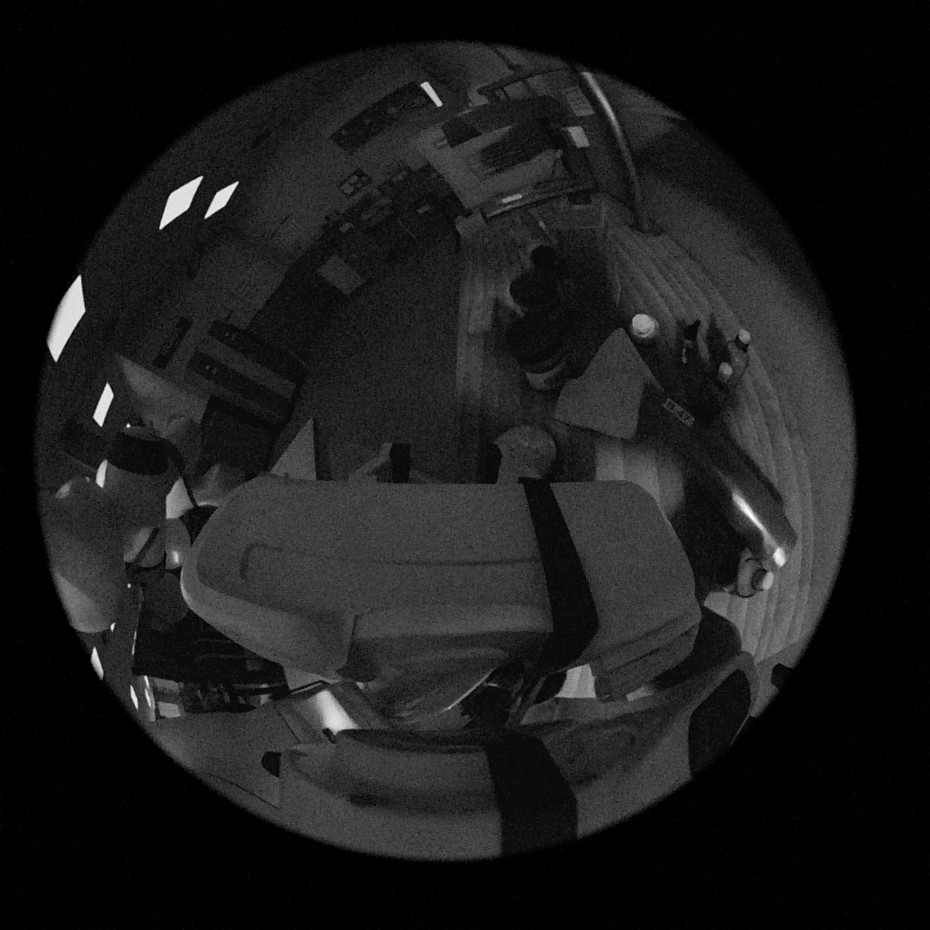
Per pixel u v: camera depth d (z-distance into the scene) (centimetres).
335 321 385.7
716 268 18.6
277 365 317.9
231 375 253.7
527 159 52.8
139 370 158.3
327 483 10.0
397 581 6.8
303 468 61.8
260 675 158.5
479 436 39.1
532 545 7.7
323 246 340.9
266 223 259.6
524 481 10.4
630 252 32.6
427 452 165.0
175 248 125.8
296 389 350.2
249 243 279.8
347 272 355.4
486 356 43.9
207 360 221.1
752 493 11.7
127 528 11.6
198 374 212.0
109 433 158.3
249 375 277.9
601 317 31.8
